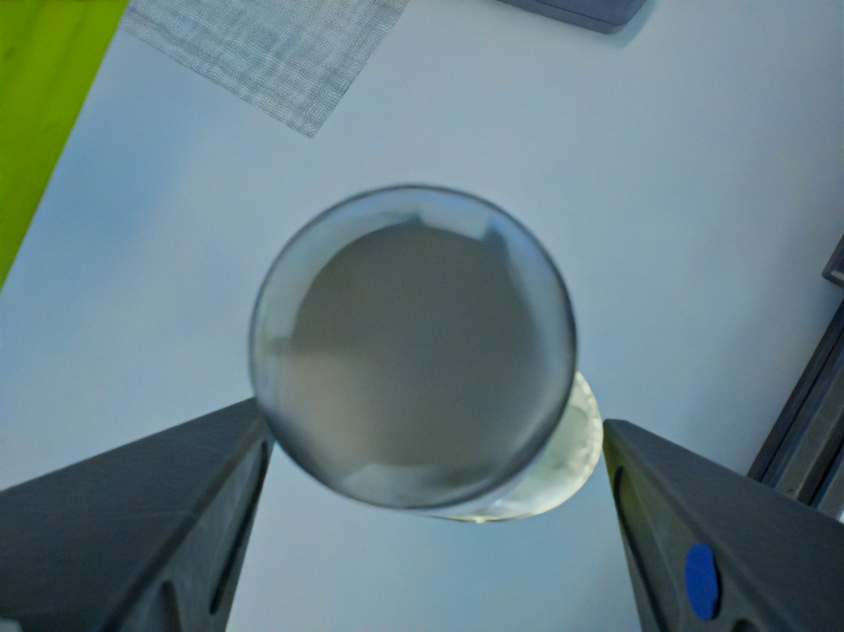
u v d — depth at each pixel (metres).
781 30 0.227
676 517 0.069
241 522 0.080
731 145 0.219
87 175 0.234
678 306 0.209
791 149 0.217
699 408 0.202
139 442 0.076
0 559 0.050
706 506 0.069
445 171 0.225
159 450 0.074
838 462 0.177
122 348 0.219
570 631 0.191
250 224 0.226
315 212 0.225
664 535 0.071
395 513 0.202
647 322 0.209
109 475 0.066
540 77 0.230
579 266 0.214
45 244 0.230
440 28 0.237
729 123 0.221
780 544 0.062
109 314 0.222
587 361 0.207
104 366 0.219
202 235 0.226
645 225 0.215
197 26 0.243
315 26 0.239
